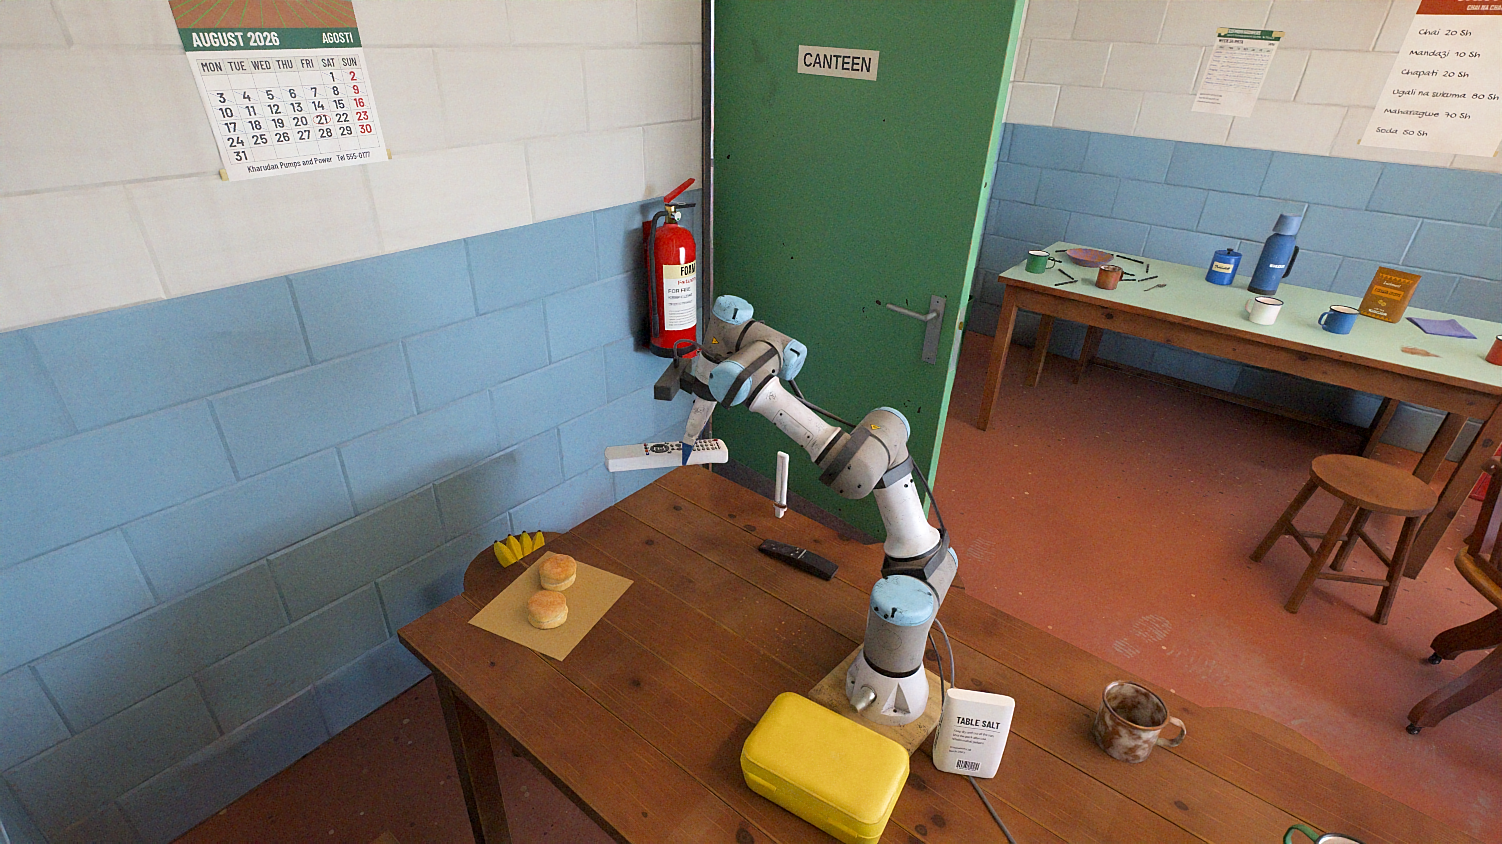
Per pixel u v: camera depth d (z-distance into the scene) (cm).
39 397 126.4
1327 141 324.1
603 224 208.3
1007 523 286.8
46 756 145.5
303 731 187.7
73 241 123.1
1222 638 236.9
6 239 117.1
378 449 177.6
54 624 139.1
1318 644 236.2
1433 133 303.4
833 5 185.6
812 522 158.2
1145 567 266.3
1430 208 312.1
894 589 108.2
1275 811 103.6
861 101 189.0
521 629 128.4
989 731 101.6
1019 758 109.4
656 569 143.3
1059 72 378.0
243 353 148.1
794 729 103.6
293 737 186.1
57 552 135.8
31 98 114.2
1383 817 103.6
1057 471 320.9
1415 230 317.5
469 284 182.0
